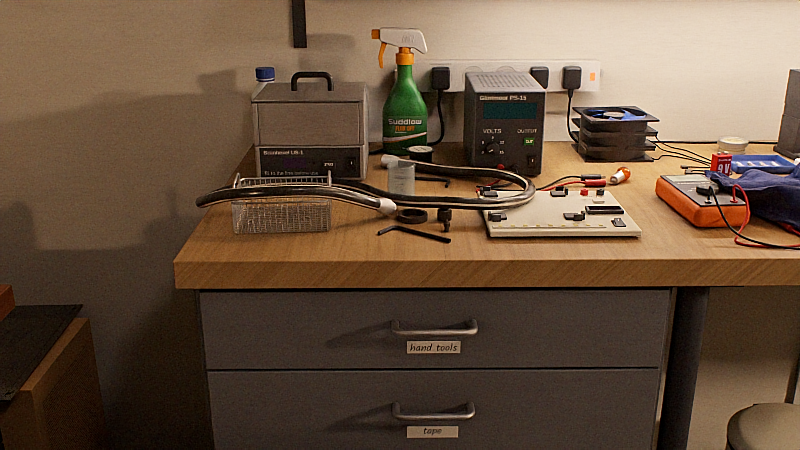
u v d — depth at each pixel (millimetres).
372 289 1010
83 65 1485
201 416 1755
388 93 1505
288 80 1496
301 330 1023
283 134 1246
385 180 1293
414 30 1371
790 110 1398
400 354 1036
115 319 1670
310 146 1254
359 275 982
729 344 1696
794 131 1389
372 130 1530
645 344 1032
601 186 1257
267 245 1024
